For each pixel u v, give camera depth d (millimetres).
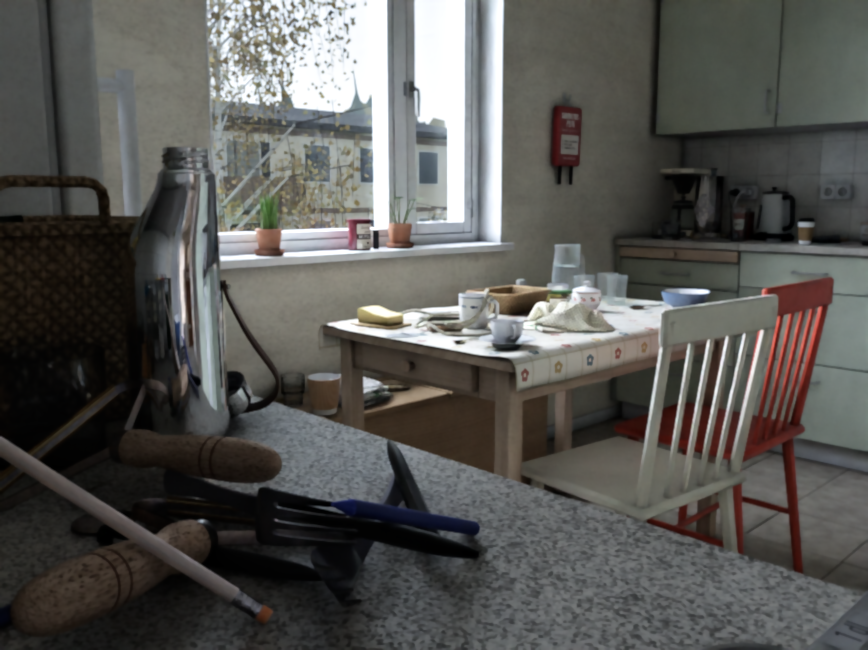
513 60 3231
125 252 588
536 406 3047
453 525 425
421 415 2631
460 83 3238
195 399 594
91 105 952
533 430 3052
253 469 462
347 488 521
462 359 1842
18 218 630
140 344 584
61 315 631
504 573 401
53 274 621
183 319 581
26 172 912
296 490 517
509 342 1873
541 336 2035
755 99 3571
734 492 2056
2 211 899
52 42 920
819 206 3733
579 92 3548
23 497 483
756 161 3925
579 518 470
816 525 2692
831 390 3214
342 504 358
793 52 3429
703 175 3921
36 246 609
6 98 888
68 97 933
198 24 2302
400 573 402
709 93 3724
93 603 309
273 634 345
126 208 1037
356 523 389
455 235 3288
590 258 3749
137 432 503
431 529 420
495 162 3270
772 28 3481
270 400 694
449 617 359
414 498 454
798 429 2246
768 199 3633
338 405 2495
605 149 3731
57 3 914
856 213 3619
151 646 336
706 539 2126
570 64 3483
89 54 944
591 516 473
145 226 578
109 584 318
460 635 344
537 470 1898
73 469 499
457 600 374
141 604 371
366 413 2443
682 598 375
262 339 2573
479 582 392
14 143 900
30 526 460
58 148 941
